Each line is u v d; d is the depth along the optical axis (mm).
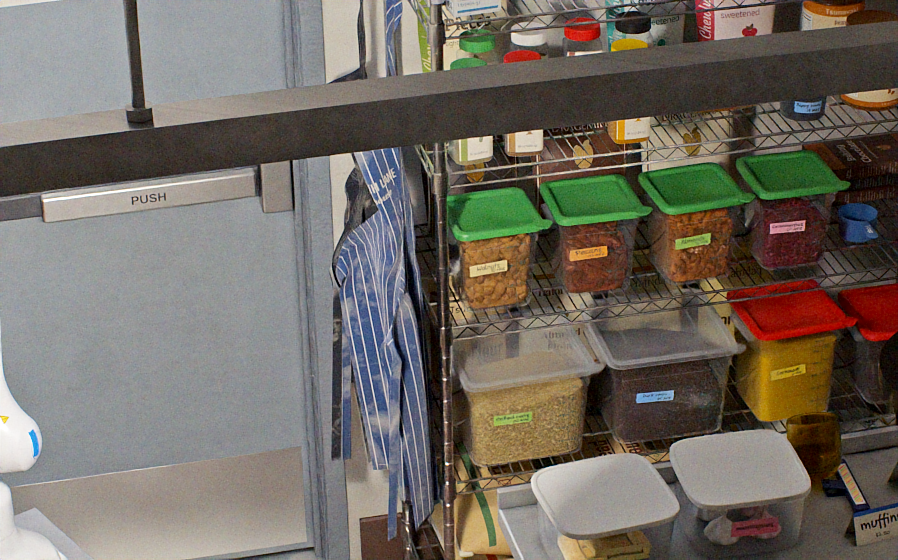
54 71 4902
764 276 5212
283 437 5457
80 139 1701
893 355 4489
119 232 5113
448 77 1777
